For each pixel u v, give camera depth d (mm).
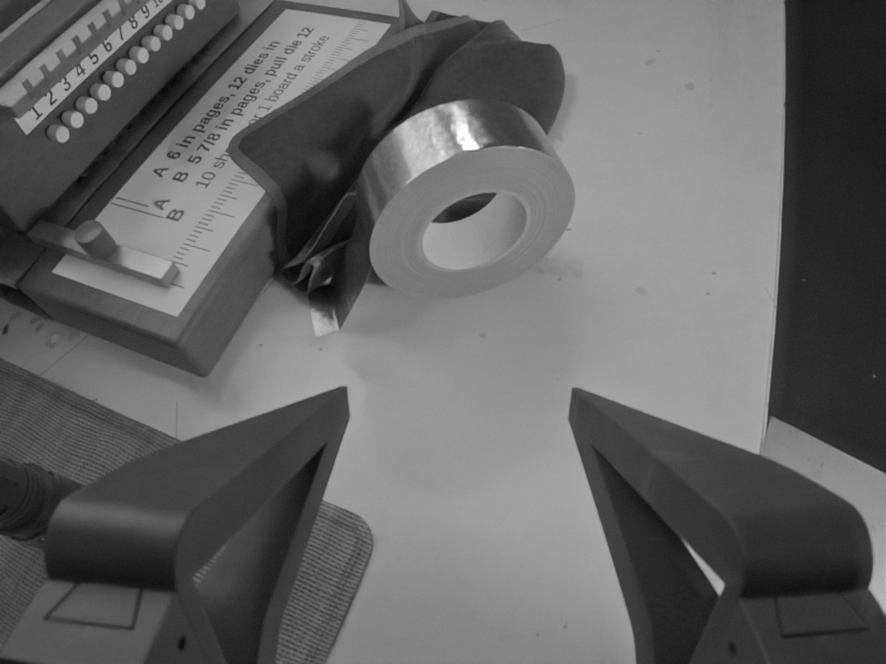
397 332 320
